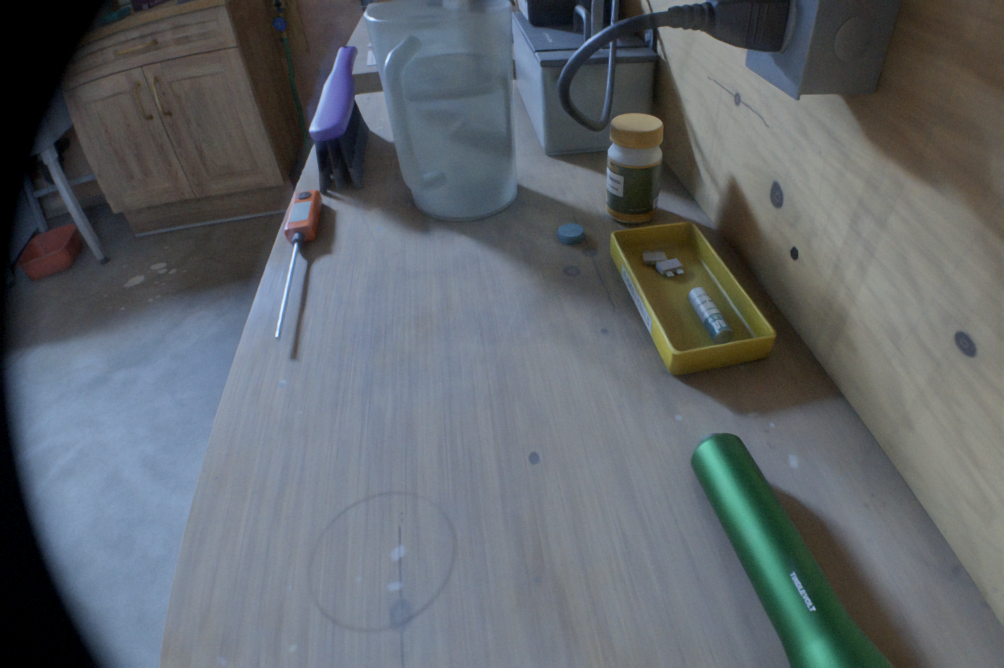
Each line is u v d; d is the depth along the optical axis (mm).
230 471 281
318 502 271
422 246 447
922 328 262
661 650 225
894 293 278
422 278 414
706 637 229
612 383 339
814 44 238
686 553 258
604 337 370
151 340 1540
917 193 250
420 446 300
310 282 408
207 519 258
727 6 234
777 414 324
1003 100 194
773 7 234
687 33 469
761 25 239
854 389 324
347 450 295
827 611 205
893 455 297
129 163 1737
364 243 449
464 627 229
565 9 609
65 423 1282
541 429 311
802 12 231
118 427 1290
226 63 1636
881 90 259
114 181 1757
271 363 343
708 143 469
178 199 1887
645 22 238
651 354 359
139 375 1431
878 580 248
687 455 300
